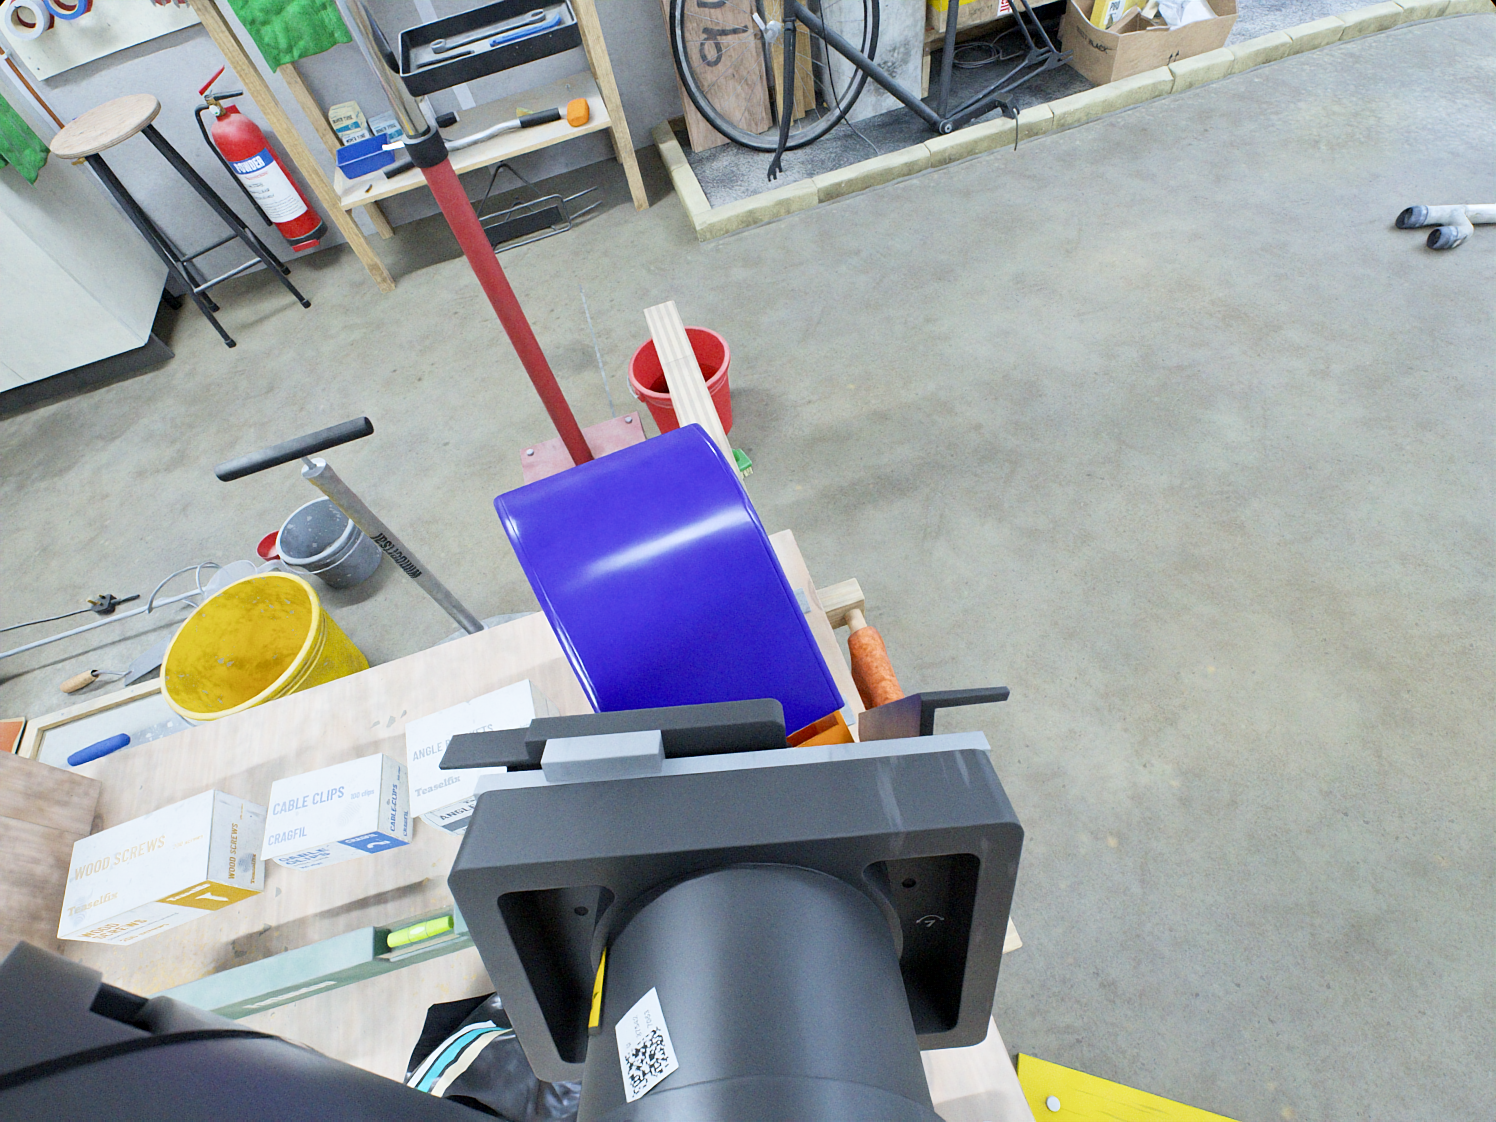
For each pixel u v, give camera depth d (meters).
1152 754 1.251
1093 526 1.511
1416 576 1.346
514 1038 0.405
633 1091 0.093
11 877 0.516
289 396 2.188
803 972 0.103
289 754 0.595
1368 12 2.274
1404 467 1.471
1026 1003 1.089
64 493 2.110
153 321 2.550
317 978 0.452
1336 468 1.494
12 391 2.340
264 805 0.574
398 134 2.319
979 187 2.205
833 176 2.237
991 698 0.147
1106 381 1.715
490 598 1.656
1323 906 1.096
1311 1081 0.991
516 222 2.364
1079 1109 1.004
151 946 0.527
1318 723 1.236
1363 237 1.838
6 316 2.096
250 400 2.209
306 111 2.231
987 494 1.595
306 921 0.519
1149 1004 1.065
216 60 2.123
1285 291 1.780
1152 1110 0.992
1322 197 1.942
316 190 2.107
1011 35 2.629
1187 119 2.226
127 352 2.346
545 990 0.144
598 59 2.042
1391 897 1.088
